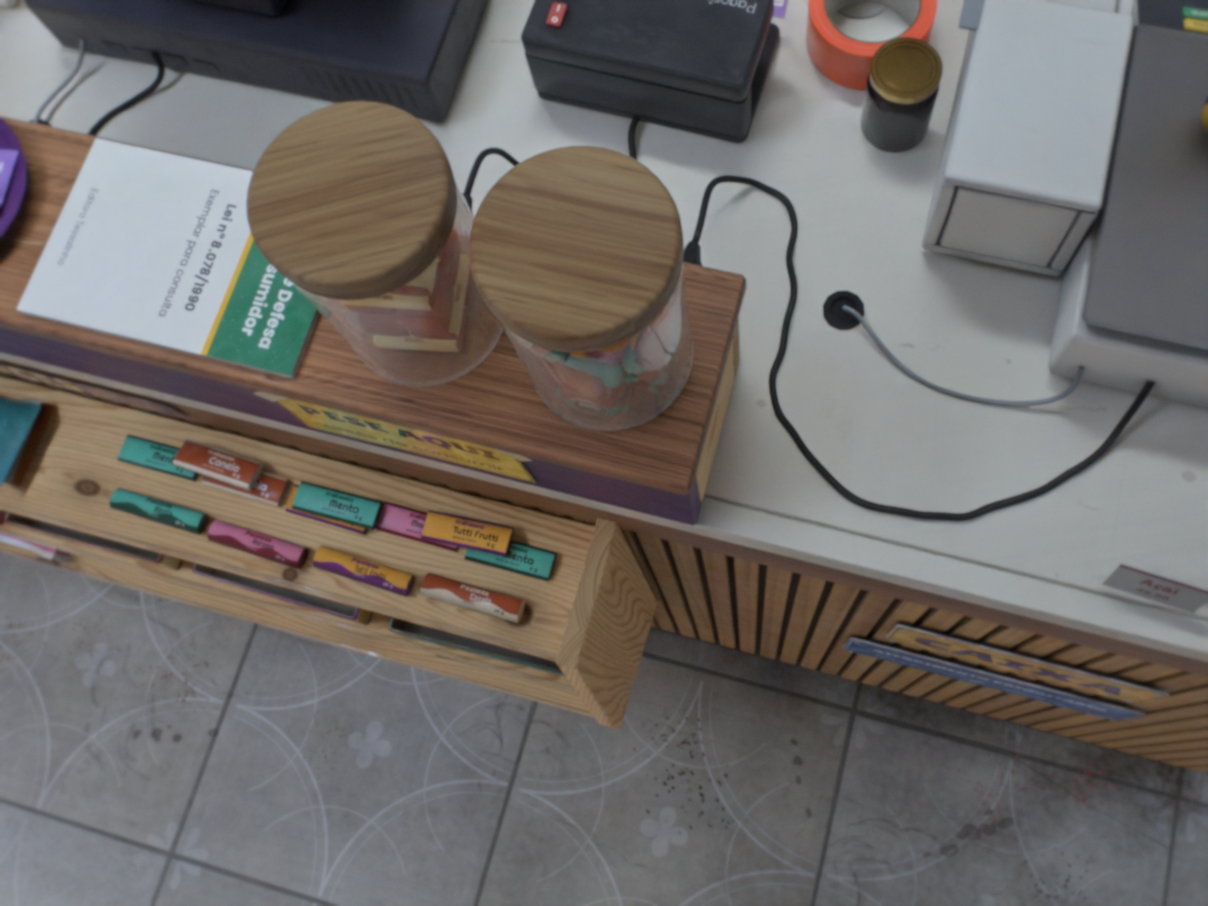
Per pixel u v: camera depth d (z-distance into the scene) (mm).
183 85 1058
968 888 1635
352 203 633
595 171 627
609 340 608
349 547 1033
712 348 777
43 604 1873
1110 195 834
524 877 1686
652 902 1662
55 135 872
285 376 795
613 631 1094
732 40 926
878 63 912
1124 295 810
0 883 1742
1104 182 815
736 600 1264
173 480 1066
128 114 1053
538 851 1696
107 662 1835
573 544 1018
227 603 1376
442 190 631
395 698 1782
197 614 1847
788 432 908
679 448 757
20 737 1808
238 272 815
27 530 1214
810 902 1647
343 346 799
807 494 893
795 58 1016
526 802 1719
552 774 1728
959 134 833
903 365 914
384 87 983
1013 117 834
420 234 623
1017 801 1666
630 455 758
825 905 1643
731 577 1131
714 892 1660
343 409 795
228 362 801
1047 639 963
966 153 828
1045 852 1642
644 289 603
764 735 1722
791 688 1740
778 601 1154
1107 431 890
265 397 856
